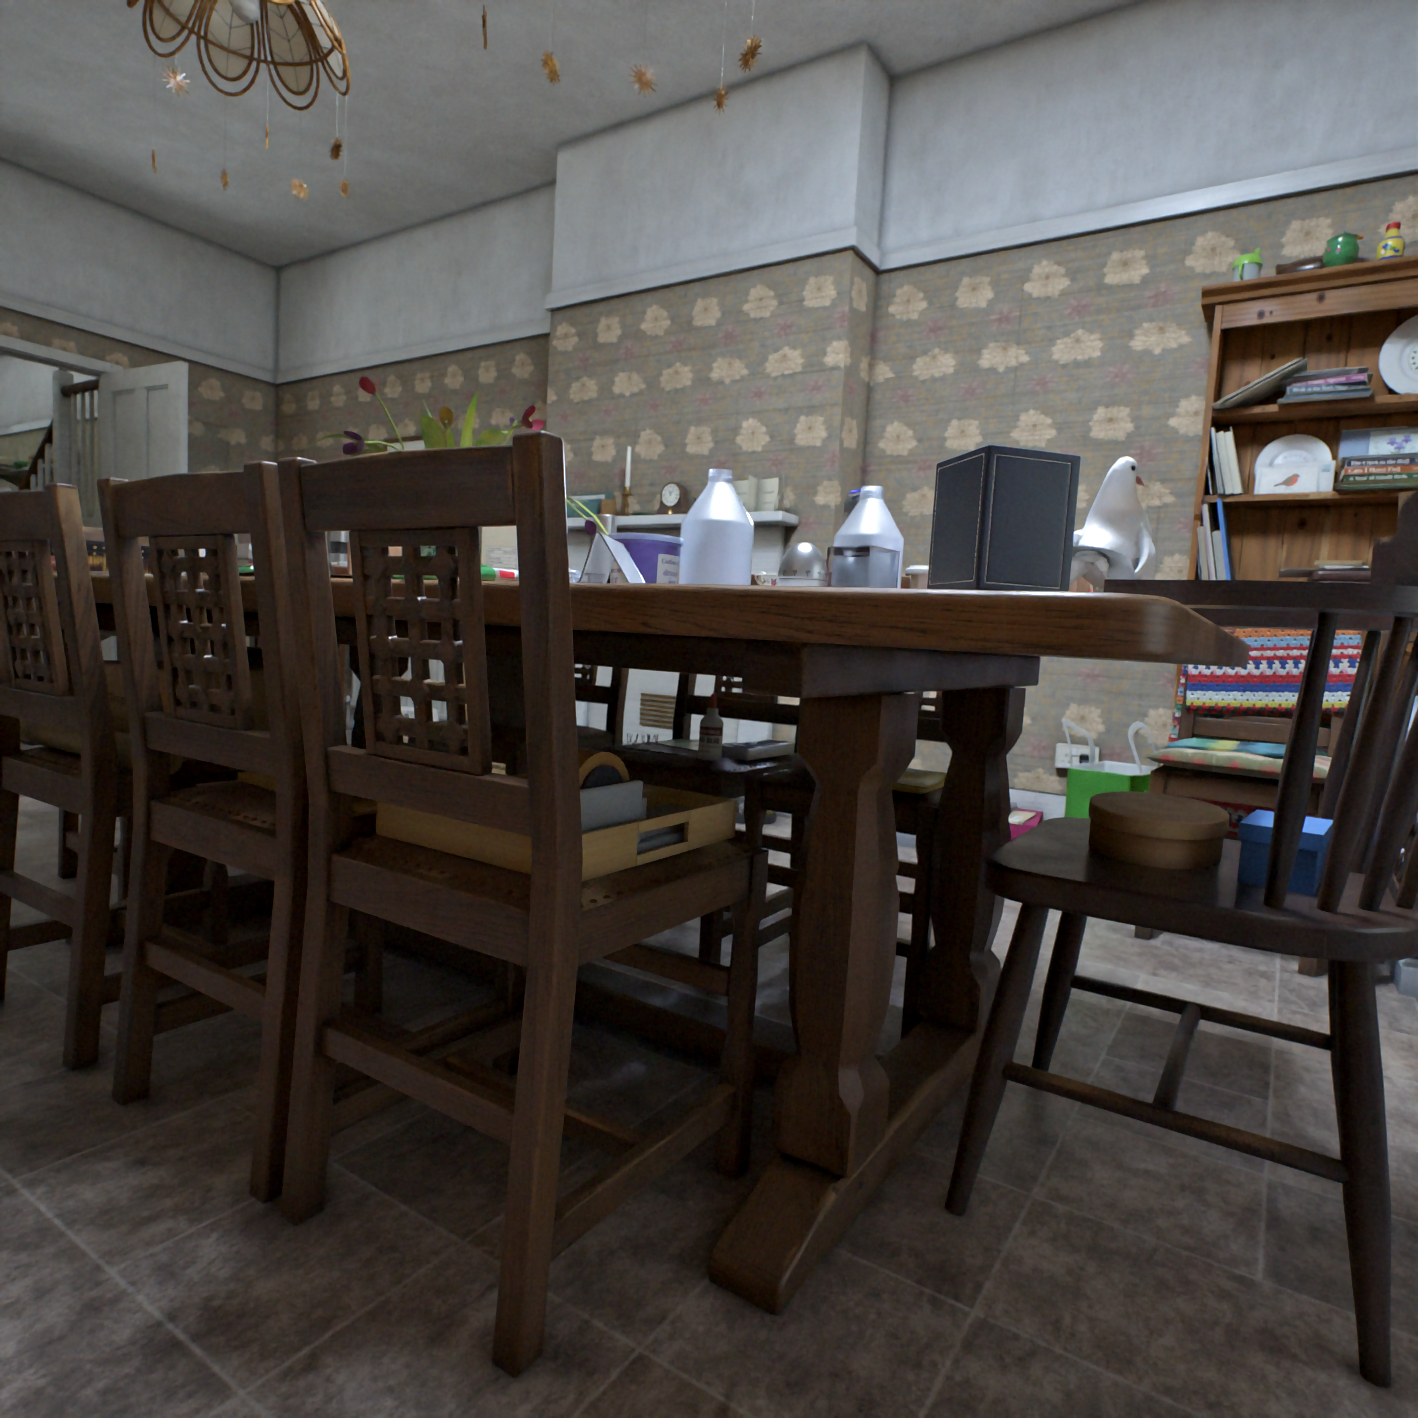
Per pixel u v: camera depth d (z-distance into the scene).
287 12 2.230
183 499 1.078
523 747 2.107
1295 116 2.828
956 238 3.400
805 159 3.481
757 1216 1.012
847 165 3.388
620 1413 0.807
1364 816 0.918
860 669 0.972
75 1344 0.847
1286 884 0.947
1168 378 3.051
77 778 1.369
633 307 3.963
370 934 1.575
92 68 3.762
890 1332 0.921
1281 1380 0.888
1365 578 2.415
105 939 1.363
